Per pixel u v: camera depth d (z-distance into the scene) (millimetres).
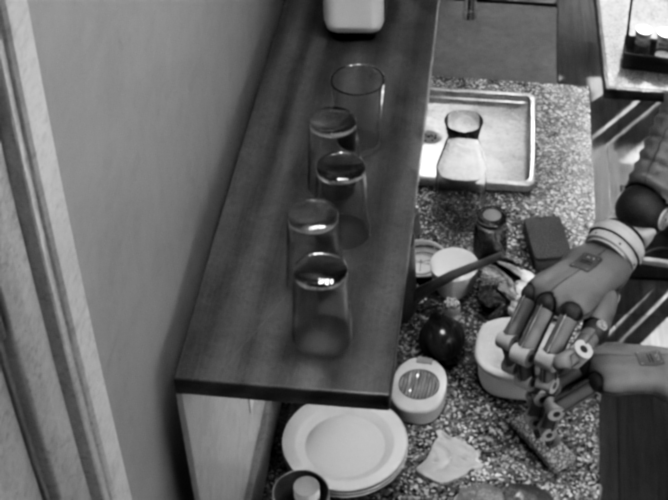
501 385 2031
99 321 1179
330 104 1732
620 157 3943
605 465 3072
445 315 2142
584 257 1836
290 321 1437
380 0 1793
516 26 3667
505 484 1934
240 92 1776
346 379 1371
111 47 1153
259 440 1910
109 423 1164
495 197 2425
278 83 1772
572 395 1861
